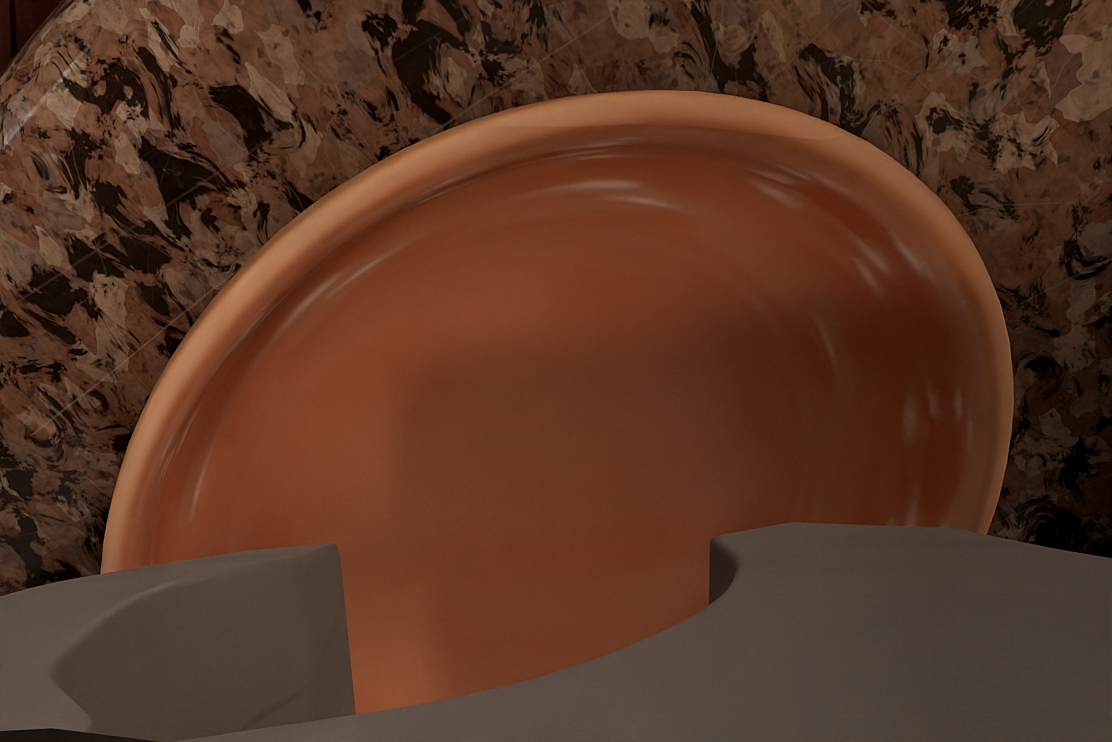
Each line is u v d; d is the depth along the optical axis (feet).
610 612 0.748
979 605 0.202
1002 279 0.668
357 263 0.602
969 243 0.564
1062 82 0.612
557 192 0.590
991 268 0.664
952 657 0.180
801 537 0.305
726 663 0.191
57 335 0.651
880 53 0.595
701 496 0.703
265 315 0.589
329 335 0.635
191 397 0.583
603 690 0.189
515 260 0.618
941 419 0.639
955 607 0.202
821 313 0.638
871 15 0.585
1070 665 0.171
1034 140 0.626
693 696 0.181
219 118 0.592
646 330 0.642
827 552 0.264
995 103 0.614
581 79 0.591
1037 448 0.733
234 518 0.697
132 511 0.615
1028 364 0.700
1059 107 0.619
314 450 0.671
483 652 0.759
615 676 0.193
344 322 0.631
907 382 0.642
